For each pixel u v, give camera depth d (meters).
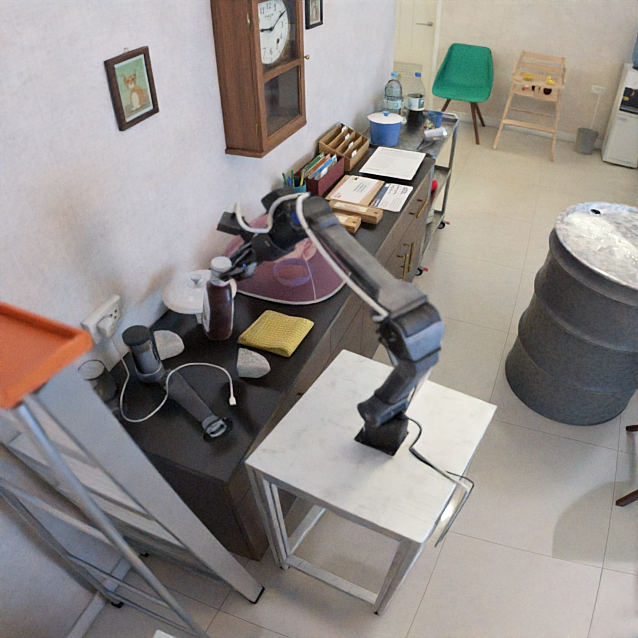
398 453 1.105
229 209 1.677
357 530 1.818
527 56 3.940
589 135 4.128
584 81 4.041
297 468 1.081
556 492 1.895
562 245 1.742
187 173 1.399
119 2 0.930
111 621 1.525
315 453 1.109
